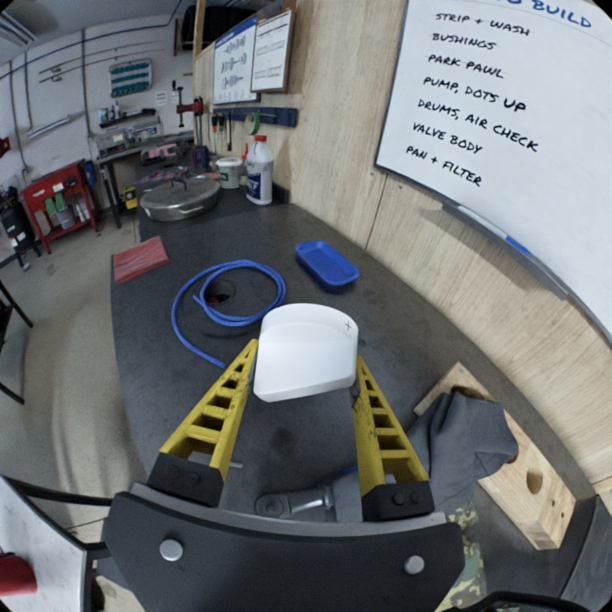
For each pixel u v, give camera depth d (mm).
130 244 2005
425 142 314
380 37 248
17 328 1102
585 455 181
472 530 166
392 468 77
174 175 940
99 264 1758
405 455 72
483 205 286
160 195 614
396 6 173
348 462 242
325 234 589
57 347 1117
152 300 379
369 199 493
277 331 104
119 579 267
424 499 56
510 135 194
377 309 422
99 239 2056
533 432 256
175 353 316
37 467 569
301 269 477
